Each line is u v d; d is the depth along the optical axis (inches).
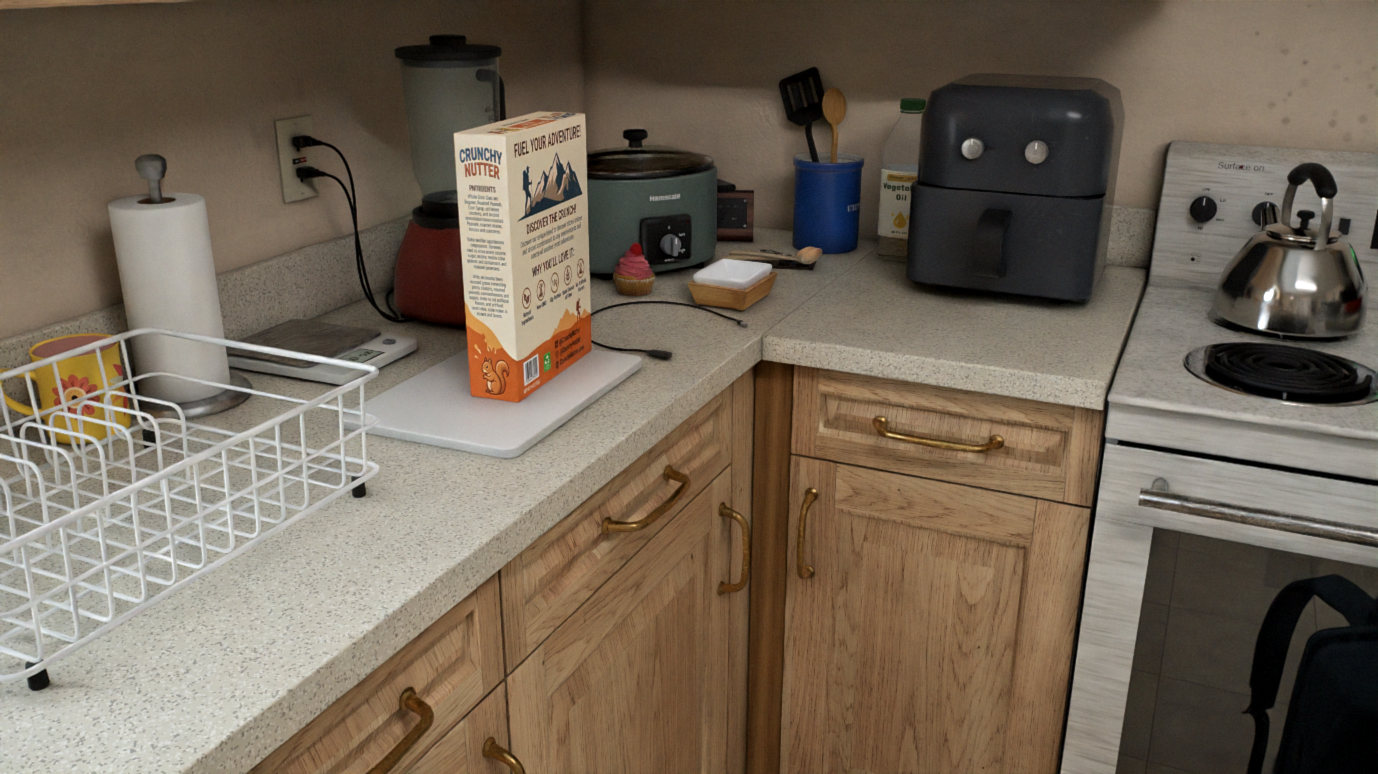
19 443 49.64
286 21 62.67
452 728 43.21
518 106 84.06
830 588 68.63
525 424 50.57
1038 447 60.65
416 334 64.02
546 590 48.76
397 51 61.71
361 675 36.00
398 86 71.77
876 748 70.84
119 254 50.85
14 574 39.19
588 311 58.96
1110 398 56.67
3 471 46.96
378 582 38.76
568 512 46.76
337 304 68.47
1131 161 76.92
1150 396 56.36
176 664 34.26
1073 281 66.83
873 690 69.62
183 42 56.81
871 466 64.99
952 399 61.77
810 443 66.14
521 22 82.85
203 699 32.66
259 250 63.31
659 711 61.47
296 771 35.70
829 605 69.03
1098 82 68.83
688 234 74.22
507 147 49.13
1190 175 73.22
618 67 90.28
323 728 36.26
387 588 38.40
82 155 52.71
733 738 73.26
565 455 48.63
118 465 45.45
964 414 61.81
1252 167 71.72
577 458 48.35
